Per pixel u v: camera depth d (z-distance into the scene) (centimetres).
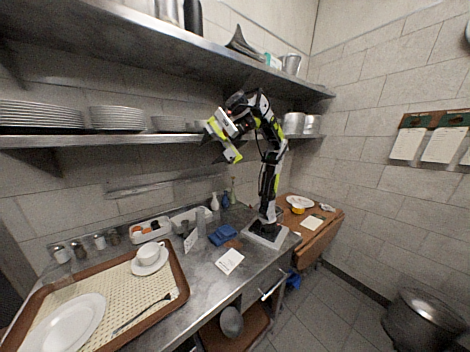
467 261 81.2
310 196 149.2
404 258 101.5
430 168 85.5
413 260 98.1
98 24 37.4
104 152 63.3
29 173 52.6
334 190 129.8
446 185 82.2
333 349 93.5
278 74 71.2
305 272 128.3
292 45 110.1
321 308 115.6
